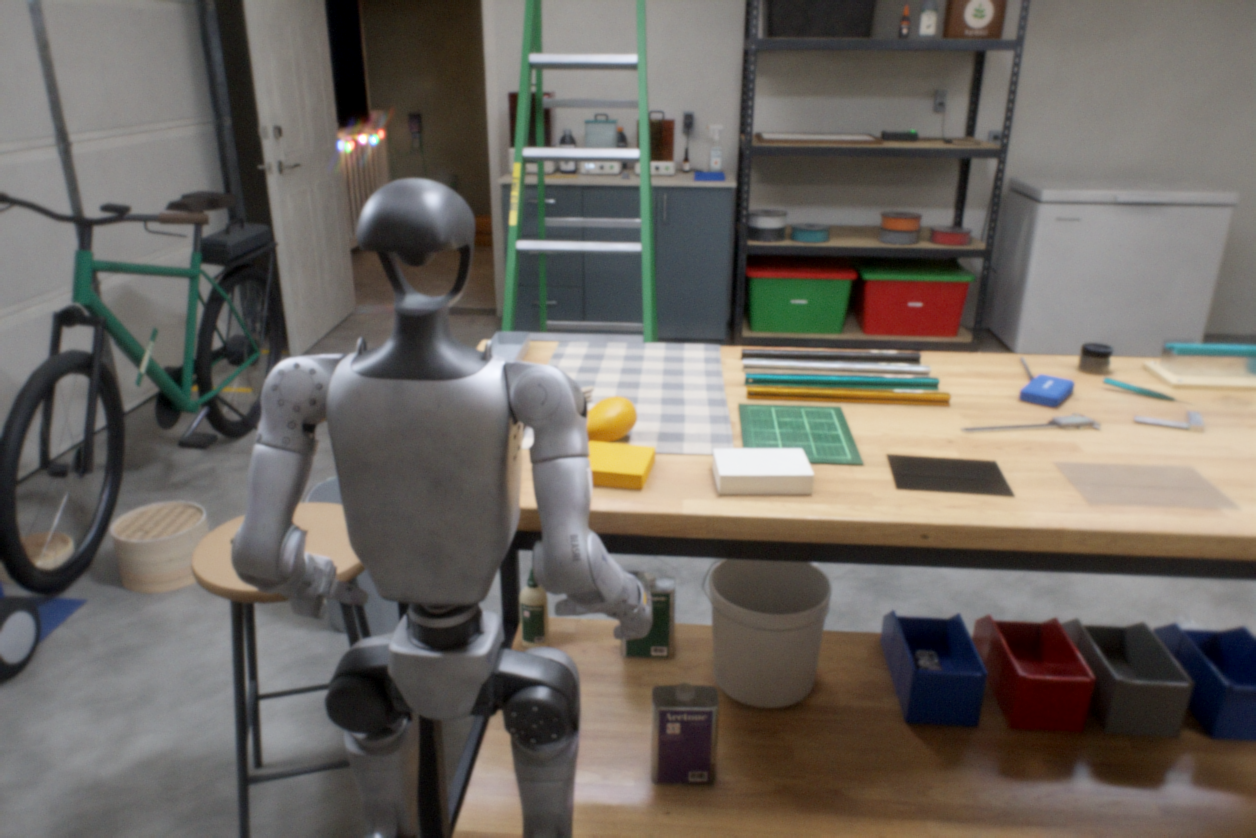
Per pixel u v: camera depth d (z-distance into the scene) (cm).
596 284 472.8
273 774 172.8
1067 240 446.5
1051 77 477.3
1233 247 501.4
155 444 365.9
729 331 517.9
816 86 487.0
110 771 200.5
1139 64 472.1
